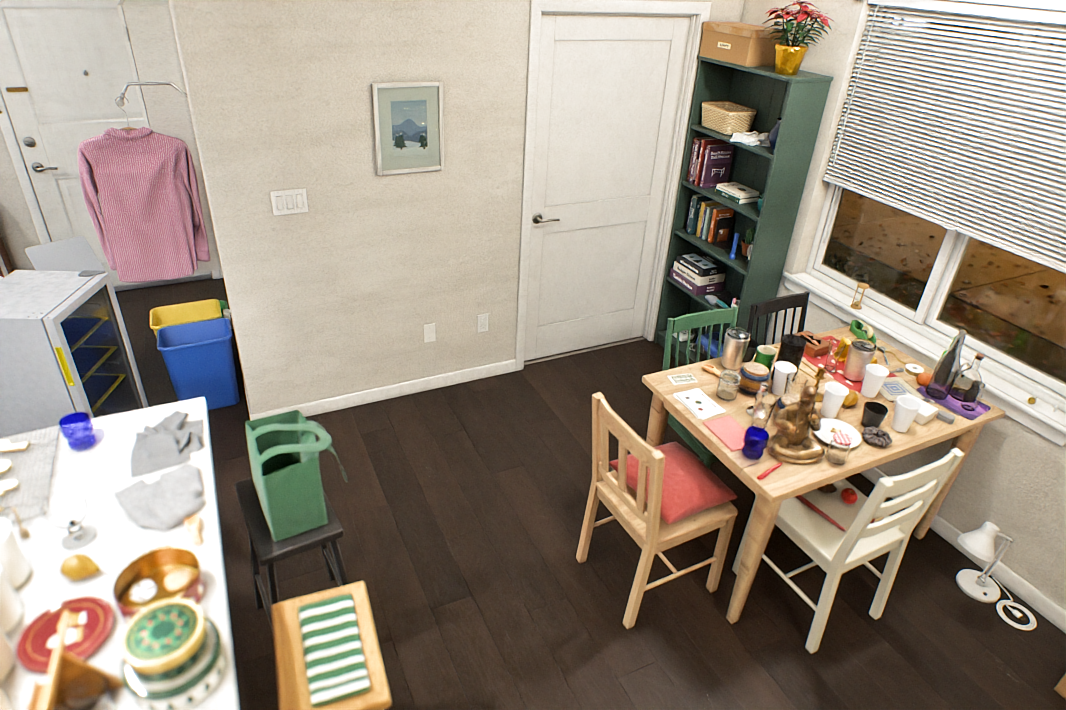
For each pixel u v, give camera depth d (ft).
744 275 13.272
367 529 9.974
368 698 5.545
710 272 13.462
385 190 10.876
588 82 11.752
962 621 9.037
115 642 4.906
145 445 6.743
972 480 9.792
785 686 8.108
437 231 11.637
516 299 13.074
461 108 10.762
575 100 11.813
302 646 5.962
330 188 10.473
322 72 9.612
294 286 10.990
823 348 10.014
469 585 9.191
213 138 9.411
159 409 7.326
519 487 10.914
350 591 6.459
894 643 8.694
